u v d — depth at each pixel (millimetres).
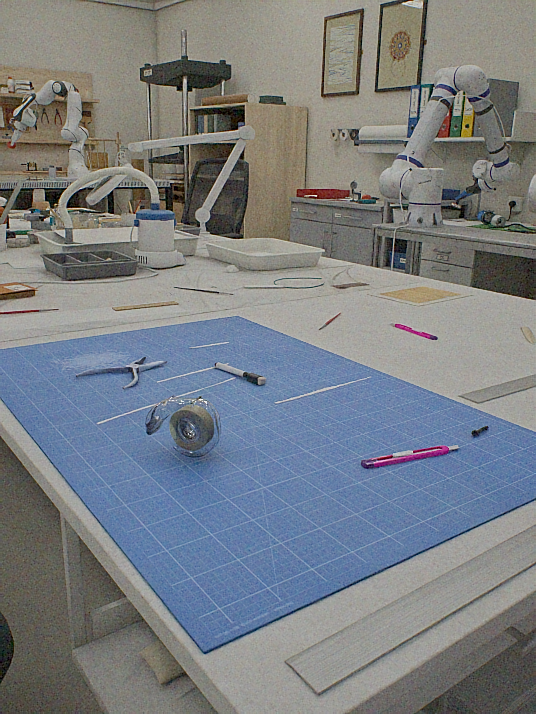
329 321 1482
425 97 4034
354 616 542
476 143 4131
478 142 4118
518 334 1427
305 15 5204
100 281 1871
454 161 4287
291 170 5403
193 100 6760
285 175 5380
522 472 792
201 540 639
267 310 1597
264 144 5181
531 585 586
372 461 797
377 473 781
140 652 1060
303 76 5339
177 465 790
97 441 851
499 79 3932
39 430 880
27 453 820
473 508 708
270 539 643
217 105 5307
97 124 7025
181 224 2835
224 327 1421
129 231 2565
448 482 763
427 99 4024
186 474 769
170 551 620
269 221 5403
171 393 1026
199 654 497
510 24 3819
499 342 1362
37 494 2187
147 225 2075
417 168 3162
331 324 1477
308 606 553
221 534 649
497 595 572
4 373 1100
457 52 4136
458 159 4259
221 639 509
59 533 1967
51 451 820
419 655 501
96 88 6921
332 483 755
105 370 1110
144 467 784
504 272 3718
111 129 7129
